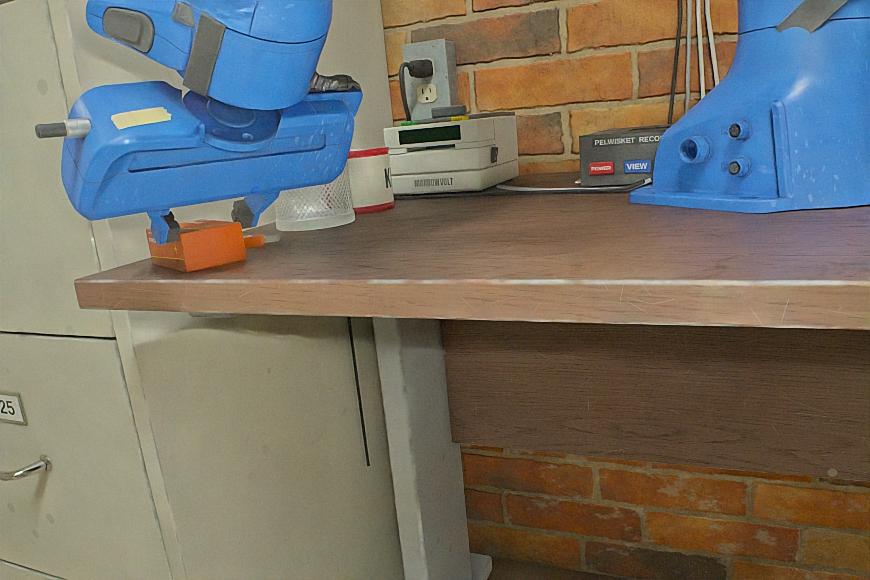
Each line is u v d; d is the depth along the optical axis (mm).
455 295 387
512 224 566
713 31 907
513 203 706
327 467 941
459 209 699
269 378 815
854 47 480
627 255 404
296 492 870
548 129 1032
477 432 1035
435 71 1027
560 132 1026
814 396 829
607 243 447
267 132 433
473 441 1042
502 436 1020
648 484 1126
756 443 873
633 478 1133
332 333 950
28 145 604
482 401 1017
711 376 873
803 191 500
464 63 1054
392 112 1124
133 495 680
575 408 961
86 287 507
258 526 796
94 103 379
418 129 839
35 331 672
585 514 1188
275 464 827
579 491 1180
